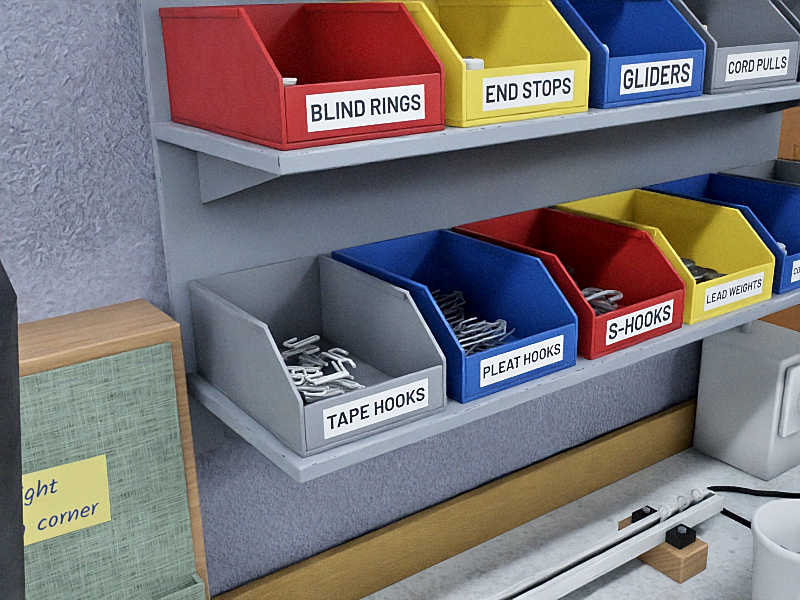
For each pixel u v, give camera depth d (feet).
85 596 2.058
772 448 3.356
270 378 1.888
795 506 2.681
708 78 2.295
